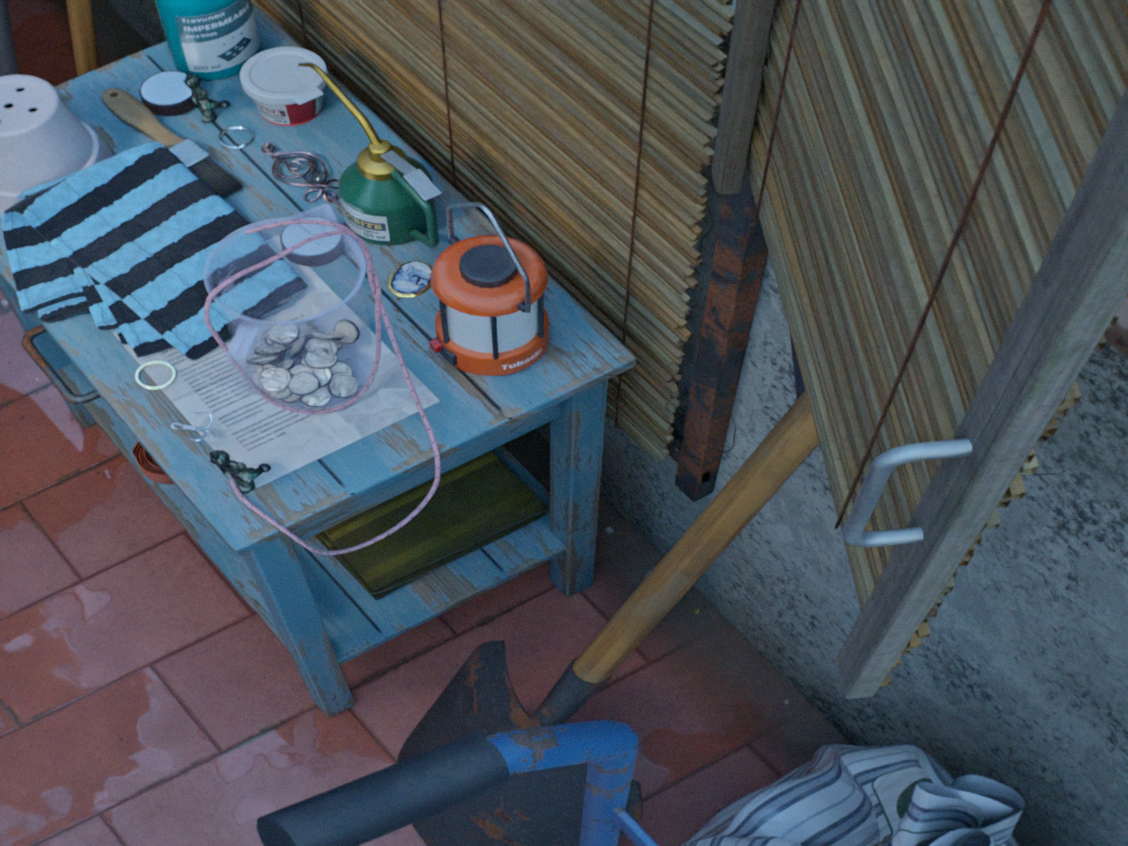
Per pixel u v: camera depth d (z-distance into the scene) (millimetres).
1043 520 1241
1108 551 1192
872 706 1789
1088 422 1110
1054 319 563
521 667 1978
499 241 1396
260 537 1395
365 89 1729
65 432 2144
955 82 701
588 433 1614
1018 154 634
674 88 1204
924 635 881
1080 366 586
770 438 1281
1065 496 1194
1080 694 1369
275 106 1584
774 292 1368
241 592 1847
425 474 1543
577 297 1618
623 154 1342
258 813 1884
